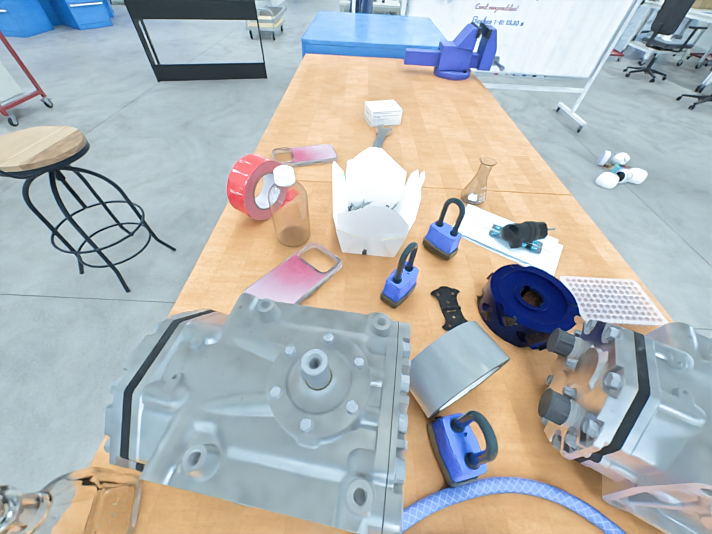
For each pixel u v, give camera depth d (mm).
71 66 3853
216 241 500
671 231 2059
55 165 1098
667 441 220
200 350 236
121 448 213
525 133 3051
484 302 410
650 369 237
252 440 193
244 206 478
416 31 1493
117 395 211
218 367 225
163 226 1882
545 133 3070
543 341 370
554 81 4288
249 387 215
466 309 428
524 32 2706
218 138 2705
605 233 2016
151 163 2374
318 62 1230
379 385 212
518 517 274
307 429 177
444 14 2627
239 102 3292
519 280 414
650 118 3464
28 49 4259
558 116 3396
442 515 273
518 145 790
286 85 3723
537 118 3332
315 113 877
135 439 211
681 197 2355
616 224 2088
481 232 536
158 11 3149
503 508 278
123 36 4979
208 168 2360
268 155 700
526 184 661
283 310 272
